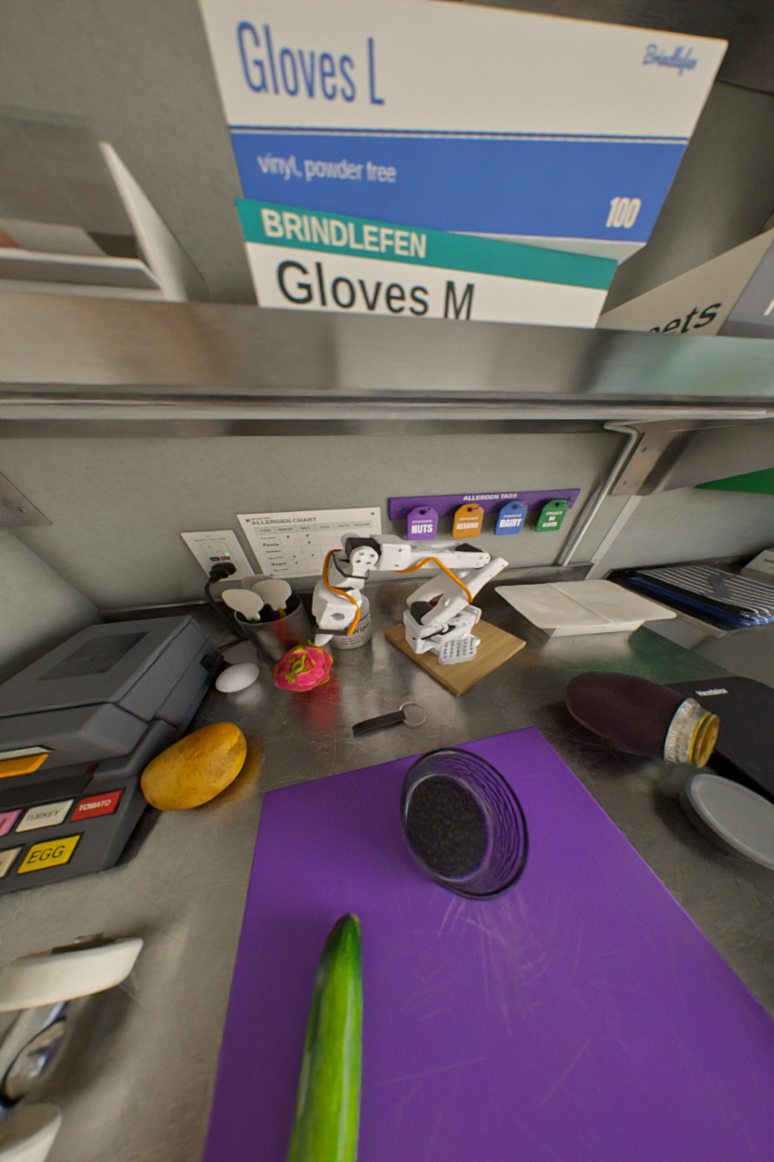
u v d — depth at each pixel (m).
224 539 0.366
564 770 0.242
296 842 0.200
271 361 0.102
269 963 0.152
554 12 0.170
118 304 0.086
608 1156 0.109
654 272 0.265
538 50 0.097
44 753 0.194
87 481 0.296
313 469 0.331
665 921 0.163
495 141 0.109
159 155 0.179
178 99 0.168
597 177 0.117
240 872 0.193
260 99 0.097
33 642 0.321
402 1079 0.123
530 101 0.104
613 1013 0.136
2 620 0.296
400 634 0.432
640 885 0.177
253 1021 0.136
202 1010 0.145
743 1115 0.115
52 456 0.275
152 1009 0.145
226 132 0.178
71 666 0.251
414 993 0.143
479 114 0.104
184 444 0.289
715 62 0.103
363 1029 0.134
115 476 0.297
